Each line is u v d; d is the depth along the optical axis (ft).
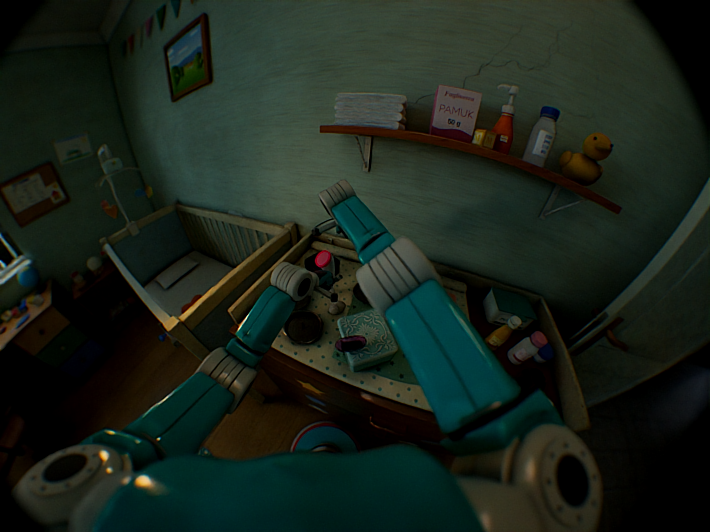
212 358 0.722
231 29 1.253
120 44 1.504
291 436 2.780
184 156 2.906
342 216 0.935
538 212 1.331
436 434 1.329
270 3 0.996
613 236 0.937
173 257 4.241
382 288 0.605
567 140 0.856
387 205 2.068
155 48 1.535
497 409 0.268
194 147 2.665
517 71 0.777
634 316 0.691
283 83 1.596
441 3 0.675
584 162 0.675
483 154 0.976
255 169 2.482
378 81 1.315
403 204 1.981
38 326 1.465
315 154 2.027
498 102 1.008
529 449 0.170
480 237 1.789
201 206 3.626
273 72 1.537
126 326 4.044
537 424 0.212
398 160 1.720
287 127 1.929
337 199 1.026
